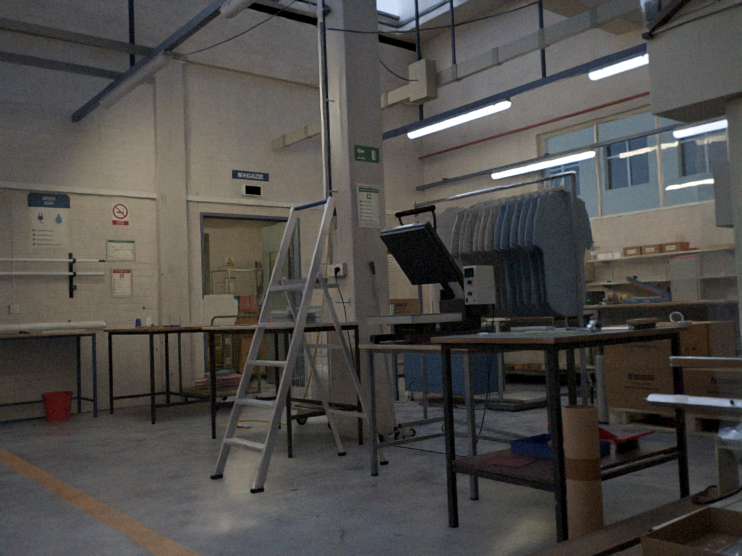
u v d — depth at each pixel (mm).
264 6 9399
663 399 2384
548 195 4246
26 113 7520
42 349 7466
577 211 4408
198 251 8605
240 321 11157
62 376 7569
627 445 3088
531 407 6499
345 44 5470
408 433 5291
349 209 5414
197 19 5361
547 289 4187
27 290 7414
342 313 5483
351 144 5442
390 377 5527
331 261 5595
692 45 2494
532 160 9119
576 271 4227
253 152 9156
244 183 9047
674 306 7075
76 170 7794
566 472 2586
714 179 2530
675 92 2542
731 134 2445
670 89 2556
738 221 2426
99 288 7863
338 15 5524
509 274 4435
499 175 9525
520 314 4461
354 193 5429
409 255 4187
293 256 9540
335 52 5554
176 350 8262
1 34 7421
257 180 9161
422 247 4060
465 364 3524
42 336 6922
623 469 2880
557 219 4283
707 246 7308
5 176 7357
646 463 2982
